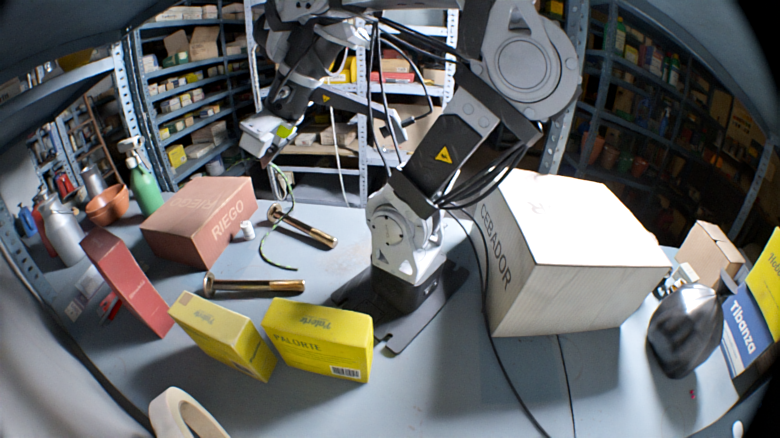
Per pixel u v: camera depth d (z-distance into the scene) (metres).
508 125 0.152
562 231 0.245
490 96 0.150
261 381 0.251
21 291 0.148
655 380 0.172
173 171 1.429
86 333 0.241
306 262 0.413
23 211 0.393
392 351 0.284
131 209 0.564
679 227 1.519
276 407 0.227
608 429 0.153
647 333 0.238
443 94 1.018
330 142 1.393
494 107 0.152
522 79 0.125
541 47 0.106
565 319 0.261
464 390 0.242
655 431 0.113
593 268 0.203
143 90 0.969
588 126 1.406
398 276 0.299
